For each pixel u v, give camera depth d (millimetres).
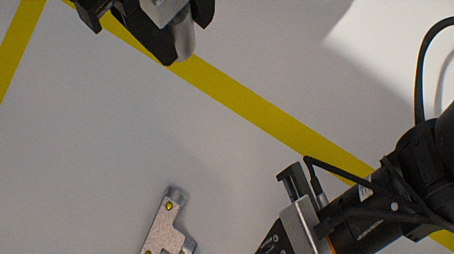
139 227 999
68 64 1034
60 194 1002
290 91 1041
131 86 1032
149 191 1008
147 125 1024
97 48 1040
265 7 1061
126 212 1002
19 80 1027
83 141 1016
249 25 1055
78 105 1024
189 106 1031
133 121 1024
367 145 1033
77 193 1003
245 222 1007
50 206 999
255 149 1025
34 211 997
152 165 1015
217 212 1008
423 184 811
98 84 1031
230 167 1019
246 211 1010
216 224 1005
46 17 1044
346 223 851
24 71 1029
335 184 1021
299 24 1059
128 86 1032
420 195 813
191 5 738
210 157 1020
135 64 1038
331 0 1068
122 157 1015
